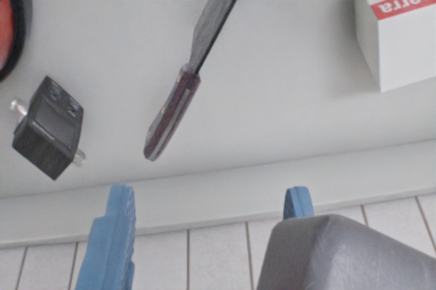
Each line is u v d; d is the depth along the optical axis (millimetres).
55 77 491
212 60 490
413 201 529
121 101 515
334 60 496
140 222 543
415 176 536
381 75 407
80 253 540
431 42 387
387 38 384
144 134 545
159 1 446
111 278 161
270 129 550
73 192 589
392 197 529
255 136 556
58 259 537
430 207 520
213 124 542
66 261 534
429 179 530
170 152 564
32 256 544
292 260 52
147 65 489
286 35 476
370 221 520
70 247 547
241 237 529
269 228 532
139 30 464
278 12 460
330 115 542
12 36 420
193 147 561
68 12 446
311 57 493
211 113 532
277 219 540
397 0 384
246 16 461
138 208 558
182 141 555
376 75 421
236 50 484
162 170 581
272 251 61
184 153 566
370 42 419
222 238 531
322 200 531
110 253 170
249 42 479
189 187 571
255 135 555
